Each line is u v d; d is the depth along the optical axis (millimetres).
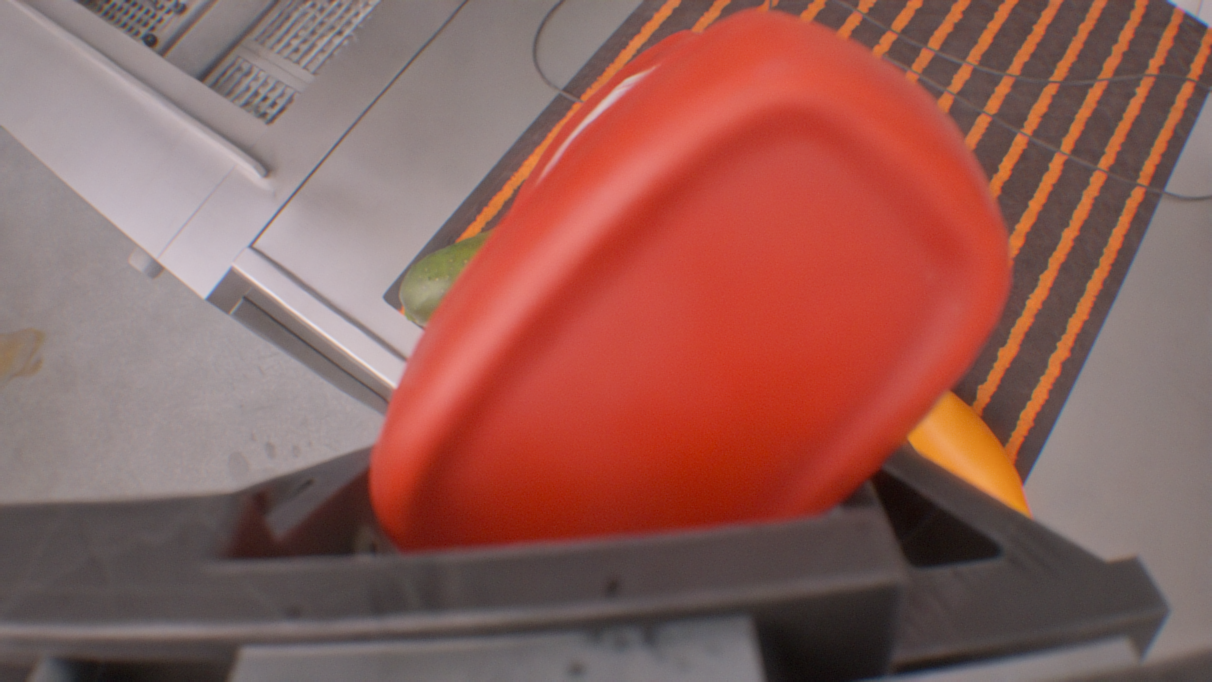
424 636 56
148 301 1523
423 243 535
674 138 70
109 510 68
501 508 86
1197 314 481
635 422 82
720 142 70
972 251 73
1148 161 517
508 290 77
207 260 543
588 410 81
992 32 561
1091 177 515
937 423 429
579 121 179
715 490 85
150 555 63
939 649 74
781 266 75
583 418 82
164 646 57
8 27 648
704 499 85
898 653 74
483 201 538
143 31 804
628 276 76
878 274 75
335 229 544
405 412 83
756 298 76
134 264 674
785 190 72
